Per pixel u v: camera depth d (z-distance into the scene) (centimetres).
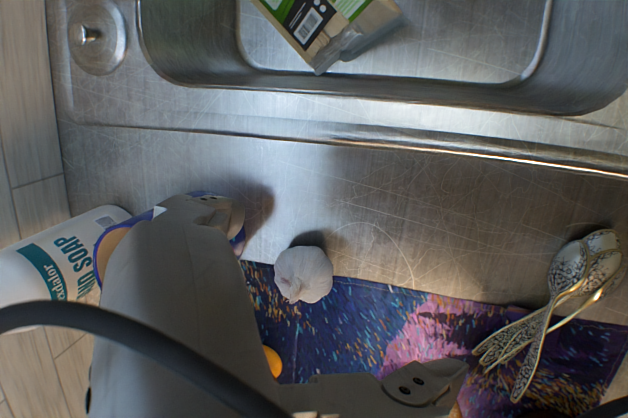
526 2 34.5
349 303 33.2
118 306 7.9
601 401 29.4
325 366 36.5
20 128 31.9
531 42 35.7
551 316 27.1
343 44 38.6
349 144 28.1
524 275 27.9
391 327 32.8
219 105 30.0
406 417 9.6
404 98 26.1
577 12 28.6
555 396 30.5
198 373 5.5
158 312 7.7
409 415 9.7
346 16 37.4
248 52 44.6
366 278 31.9
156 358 5.5
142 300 7.9
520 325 27.9
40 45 32.1
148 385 6.6
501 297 29.0
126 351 7.1
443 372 12.4
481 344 29.6
